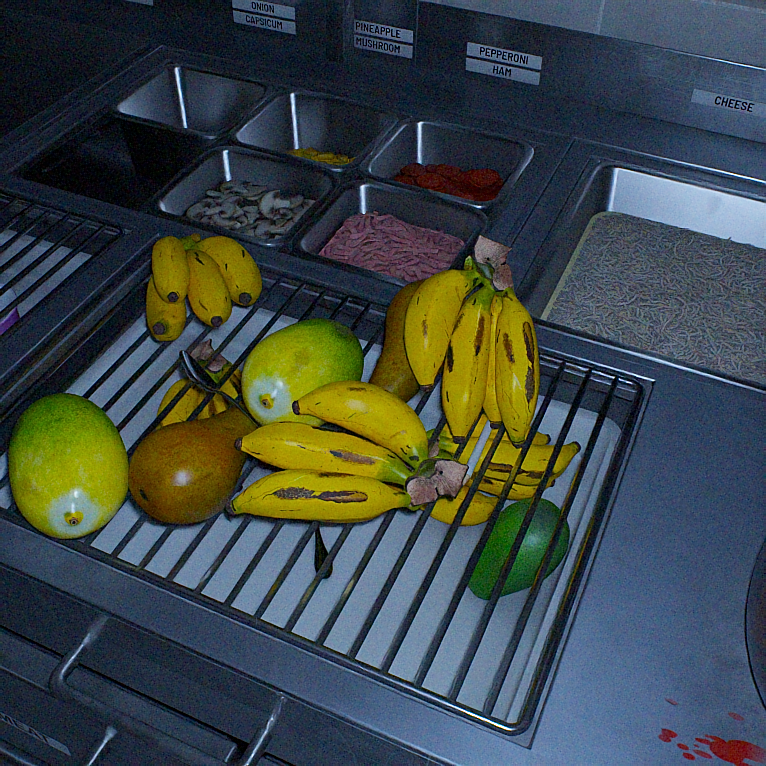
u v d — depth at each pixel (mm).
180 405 859
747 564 650
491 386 733
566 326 927
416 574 771
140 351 927
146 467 626
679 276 991
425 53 1201
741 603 626
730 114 1083
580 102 1154
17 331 821
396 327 754
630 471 712
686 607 624
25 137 1073
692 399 771
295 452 642
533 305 895
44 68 1187
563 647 603
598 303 958
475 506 787
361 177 1051
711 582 639
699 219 1053
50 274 885
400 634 607
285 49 1255
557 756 547
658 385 782
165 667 642
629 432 743
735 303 961
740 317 939
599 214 1085
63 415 649
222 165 1081
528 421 709
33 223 945
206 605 622
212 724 676
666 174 1048
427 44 1191
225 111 1243
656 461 720
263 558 781
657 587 635
